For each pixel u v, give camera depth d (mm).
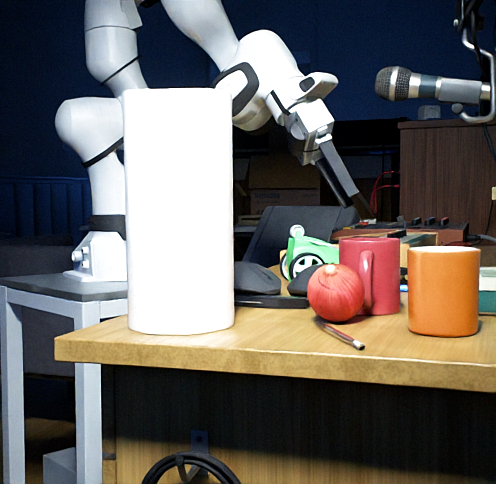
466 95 1159
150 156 905
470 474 836
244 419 915
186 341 875
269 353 825
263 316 1043
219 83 1502
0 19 4783
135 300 933
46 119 5246
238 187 4335
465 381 762
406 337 889
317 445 888
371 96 7416
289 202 3789
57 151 5374
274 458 906
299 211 2683
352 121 4045
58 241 3279
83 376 1491
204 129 903
